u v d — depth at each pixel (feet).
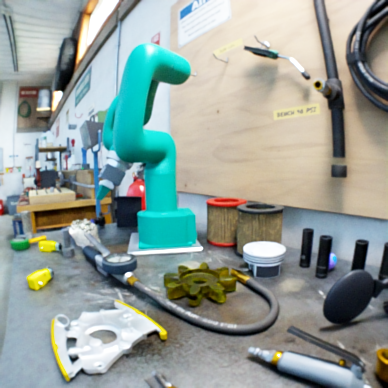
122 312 1.025
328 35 1.338
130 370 0.684
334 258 1.378
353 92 1.398
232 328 0.897
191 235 2.017
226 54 2.322
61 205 4.634
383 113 1.249
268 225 1.691
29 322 0.867
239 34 2.142
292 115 1.837
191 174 2.977
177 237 1.964
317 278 1.331
